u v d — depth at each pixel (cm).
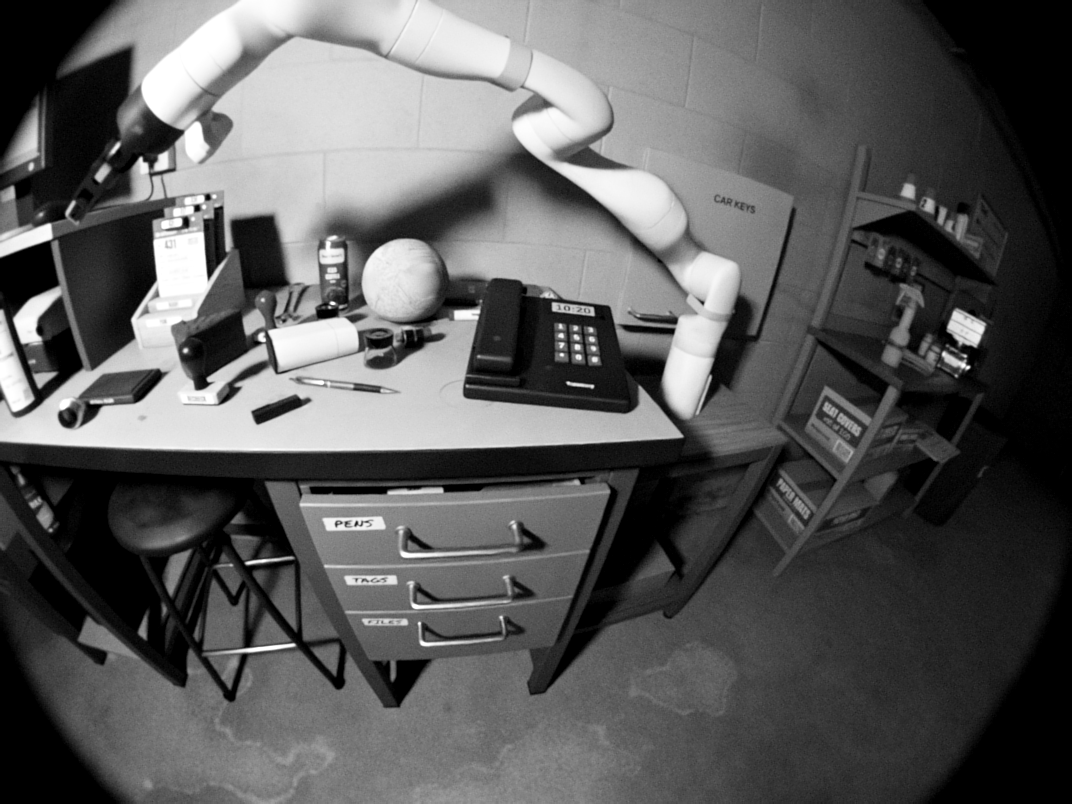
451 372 47.9
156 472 29.3
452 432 37.2
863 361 92.7
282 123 59.6
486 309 45.2
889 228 100.1
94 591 45.4
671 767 69.8
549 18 58.3
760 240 85.6
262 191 66.0
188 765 48.2
